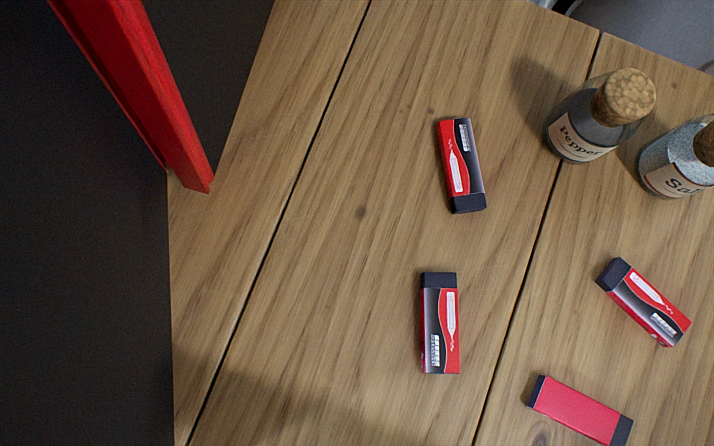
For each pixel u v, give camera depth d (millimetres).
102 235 235
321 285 384
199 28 260
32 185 170
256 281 382
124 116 283
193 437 360
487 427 376
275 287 381
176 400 362
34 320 166
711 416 391
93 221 225
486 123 415
